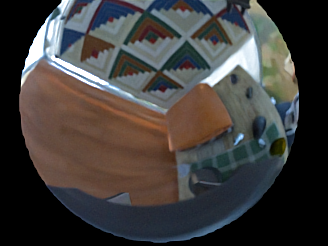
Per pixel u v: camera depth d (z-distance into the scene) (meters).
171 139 0.408
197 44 0.328
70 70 0.381
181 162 0.445
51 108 0.195
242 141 0.229
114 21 0.226
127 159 0.351
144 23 0.256
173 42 0.328
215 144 0.338
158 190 0.316
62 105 0.249
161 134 0.622
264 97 0.181
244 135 0.232
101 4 0.131
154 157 0.456
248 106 0.256
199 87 0.372
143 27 0.270
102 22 0.211
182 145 0.334
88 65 0.365
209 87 0.353
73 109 0.292
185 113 0.404
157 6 0.196
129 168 0.339
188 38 0.311
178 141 0.364
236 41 0.263
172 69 0.440
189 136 0.329
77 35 0.208
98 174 0.229
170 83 0.509
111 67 0.405
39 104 0.123
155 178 0.378
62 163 0.126
